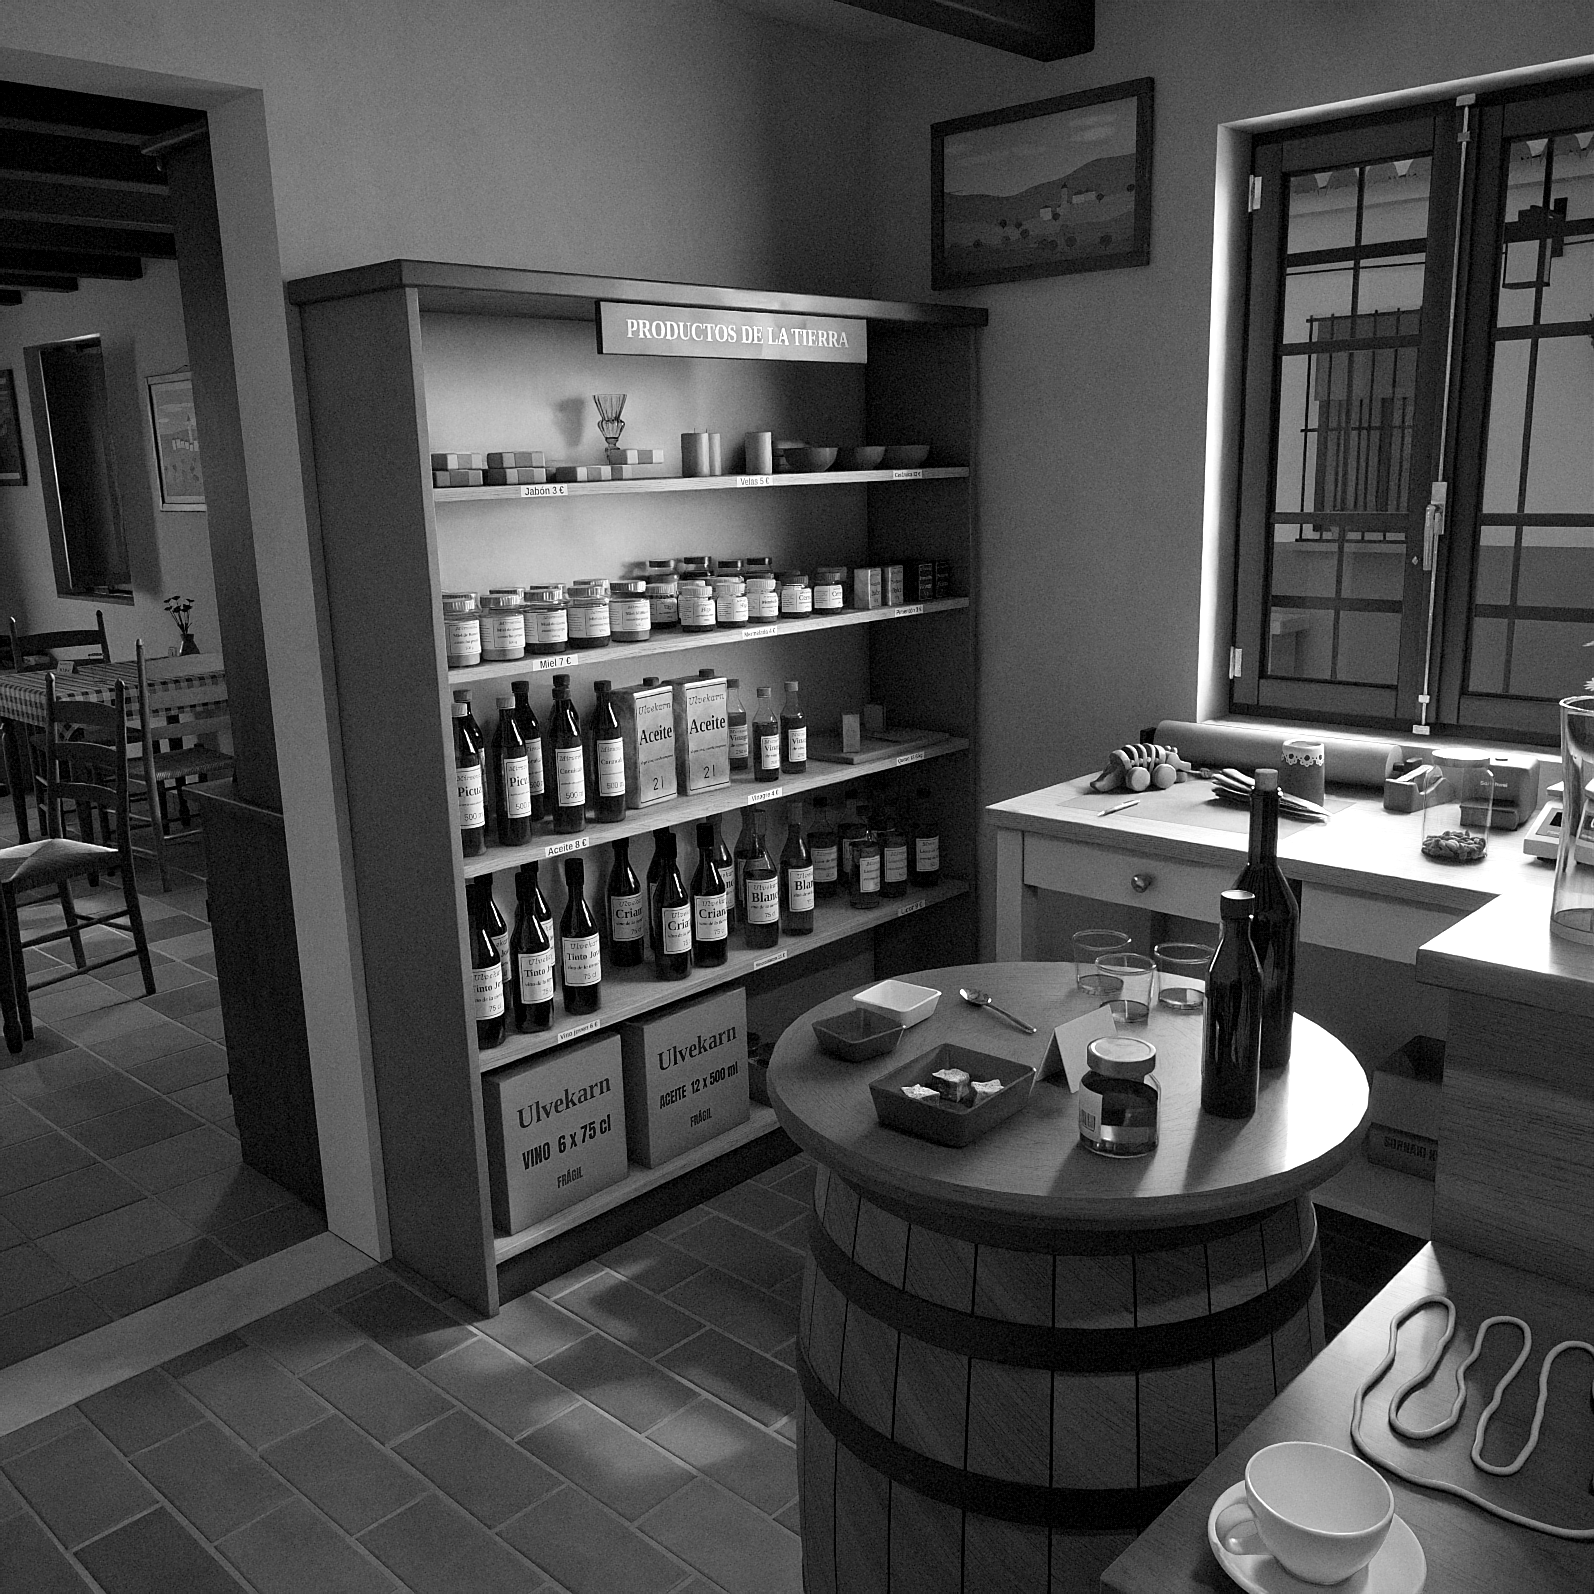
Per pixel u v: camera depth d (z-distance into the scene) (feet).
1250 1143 4.395
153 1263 9.748
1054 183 10.478
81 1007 14.494
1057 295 10.682
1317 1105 4.634
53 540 24.202
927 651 11.885
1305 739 9.762
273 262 8.311
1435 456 9.344
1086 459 10.763
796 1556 6.987
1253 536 10.311
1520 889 5.124
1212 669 10.600
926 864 11.850
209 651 20.982
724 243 10.614
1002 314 11.027
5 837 21.457
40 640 21.191
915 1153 4.393
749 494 11.060
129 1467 7.764
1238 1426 4.479
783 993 12.114
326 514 8.575
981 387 11.273
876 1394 4.680
